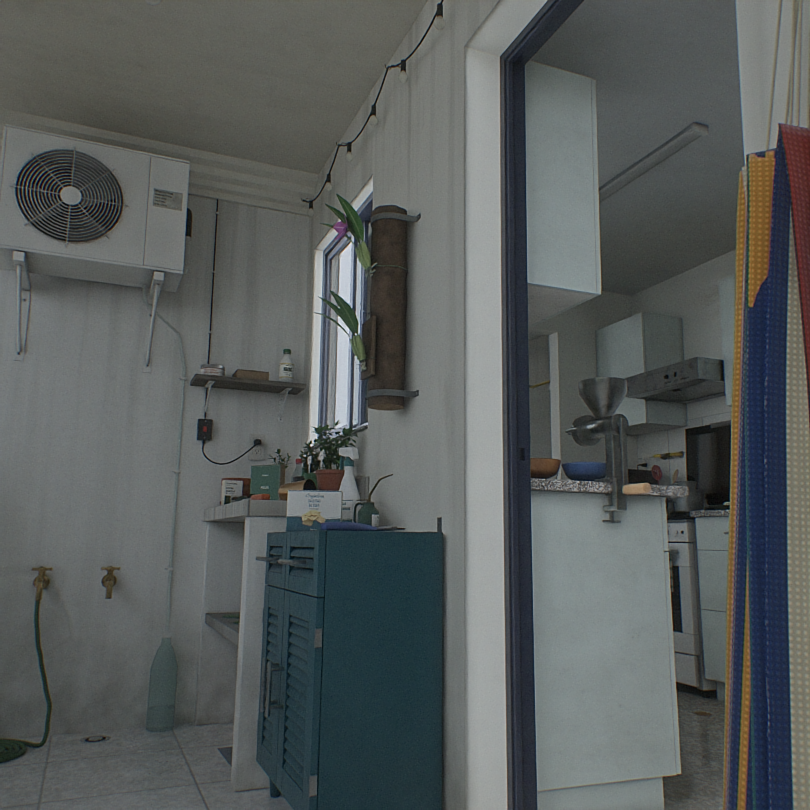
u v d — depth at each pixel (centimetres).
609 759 206.6
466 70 210.4
